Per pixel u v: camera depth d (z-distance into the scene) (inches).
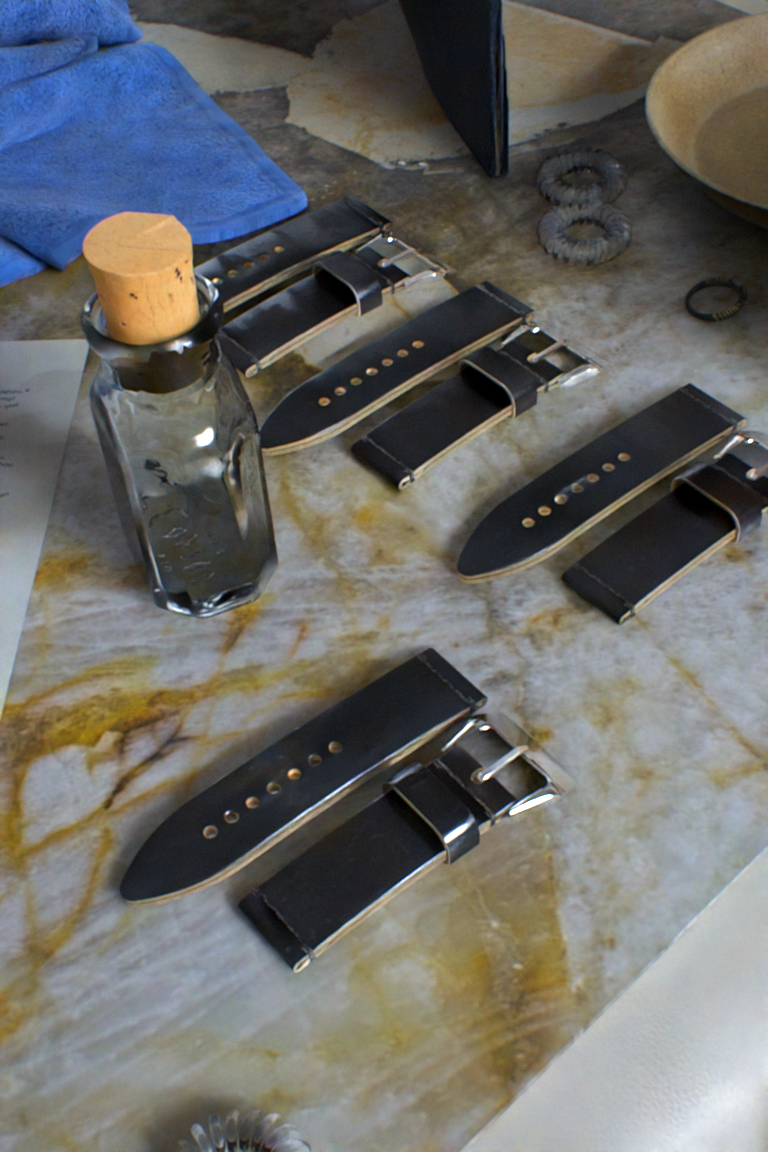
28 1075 15.17
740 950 15.77
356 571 19.29
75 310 23.02
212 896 16.37
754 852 16.36
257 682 18.23
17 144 25.74
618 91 26.11
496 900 16.16
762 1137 15.35
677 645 18.25
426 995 15.50
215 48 27.75
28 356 22.35
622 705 17.72
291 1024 15.37
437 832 16.18
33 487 20.56
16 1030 15.49
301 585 19.19
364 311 22.42
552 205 24.09
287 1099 14.87
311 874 16.21
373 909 16.00
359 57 27.28
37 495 20.46
